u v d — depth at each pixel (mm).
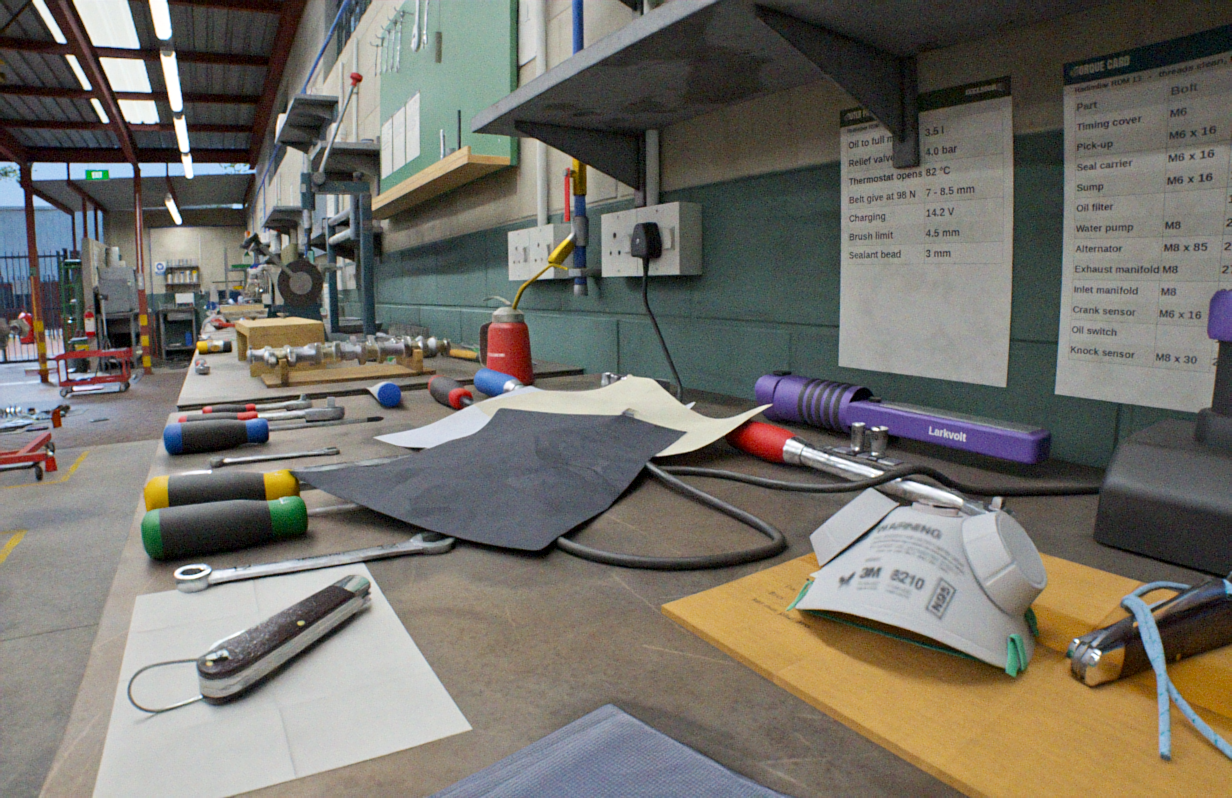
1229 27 404
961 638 225
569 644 283
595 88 782
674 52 651
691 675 256
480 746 213
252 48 5693
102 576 2258
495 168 1457
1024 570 233
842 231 743
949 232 626
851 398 690
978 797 172
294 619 267
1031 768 178
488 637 288
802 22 552
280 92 5843
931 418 563
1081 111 497
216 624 286
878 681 236
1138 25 453
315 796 183
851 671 245
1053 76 515
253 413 737
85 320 8948
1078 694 212
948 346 640
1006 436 501
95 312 9196
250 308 4149
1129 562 326
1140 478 335
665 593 332
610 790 184
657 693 244
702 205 950
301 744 207
